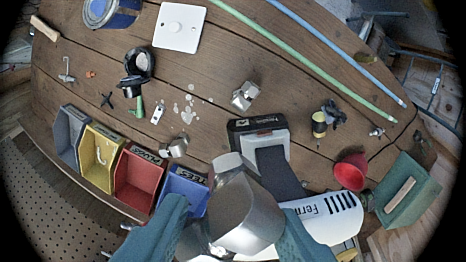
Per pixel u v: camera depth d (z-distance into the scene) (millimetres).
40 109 376
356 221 114
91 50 301
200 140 376
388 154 374
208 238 61
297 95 325
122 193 405
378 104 318
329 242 115
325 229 118
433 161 391
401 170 344
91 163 404
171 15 259
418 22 443
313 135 358
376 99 314
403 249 373
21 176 204
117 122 371
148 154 386
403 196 290
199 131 367
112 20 211
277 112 342
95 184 371
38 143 324
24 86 497
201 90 332
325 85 328
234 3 264
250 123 317
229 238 55
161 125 367
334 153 375
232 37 290
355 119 337
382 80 294
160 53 305
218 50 300
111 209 427
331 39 276
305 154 379
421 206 277
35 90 346
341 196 139
